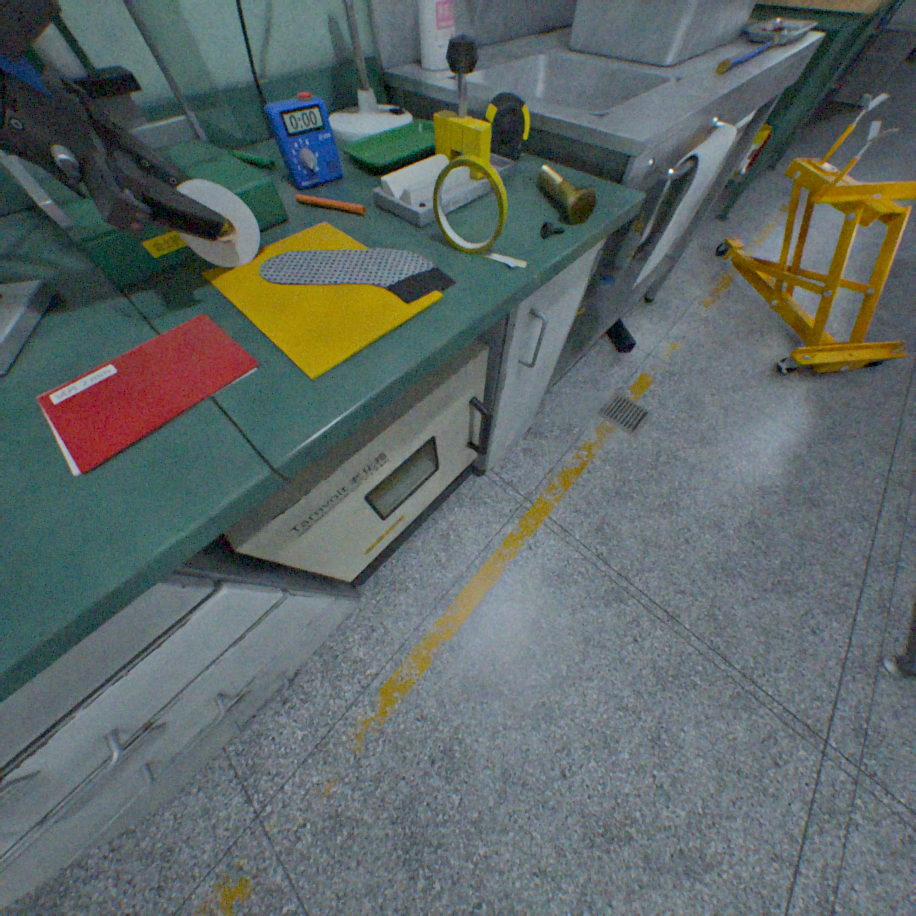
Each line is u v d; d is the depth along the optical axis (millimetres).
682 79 607
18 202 426
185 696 408
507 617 874
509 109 464
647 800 693
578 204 396
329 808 686
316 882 633
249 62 475
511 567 941
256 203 382
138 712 350
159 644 310
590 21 683
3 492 222
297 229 409
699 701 781
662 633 855
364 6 577
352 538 566
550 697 784
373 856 651
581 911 616
